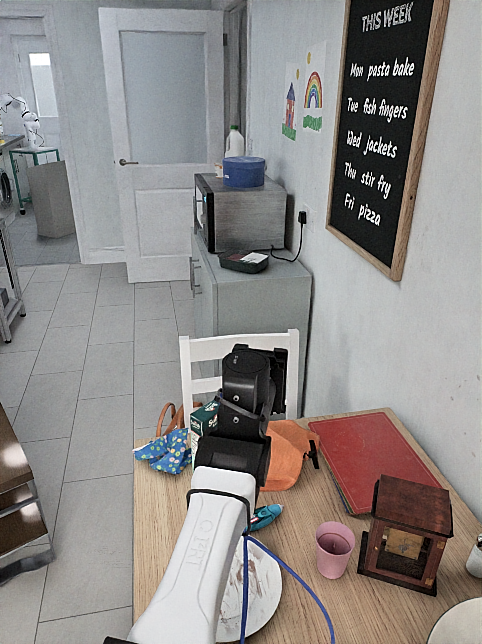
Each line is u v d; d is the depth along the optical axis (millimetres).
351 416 1204
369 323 1417
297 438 1152
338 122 1461
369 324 1417
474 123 894
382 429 1159
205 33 3219
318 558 819
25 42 6021
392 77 1135
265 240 2058
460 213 959
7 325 3019
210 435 551
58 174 4906
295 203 2019
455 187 967
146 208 3699
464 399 998
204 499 445
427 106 1016
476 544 808
